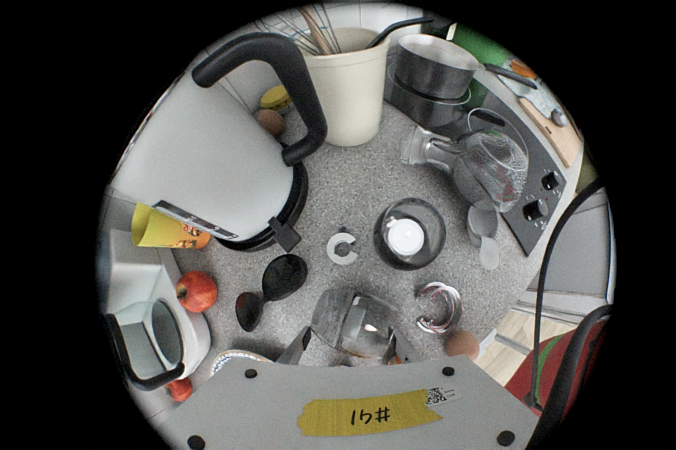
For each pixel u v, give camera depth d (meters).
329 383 0.067
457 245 0.228
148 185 0.066
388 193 0.237
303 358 0.233
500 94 0.234
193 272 0.204
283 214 0.220
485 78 0.238
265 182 0.162
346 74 0.116
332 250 0.225
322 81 0.124
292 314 0.237
